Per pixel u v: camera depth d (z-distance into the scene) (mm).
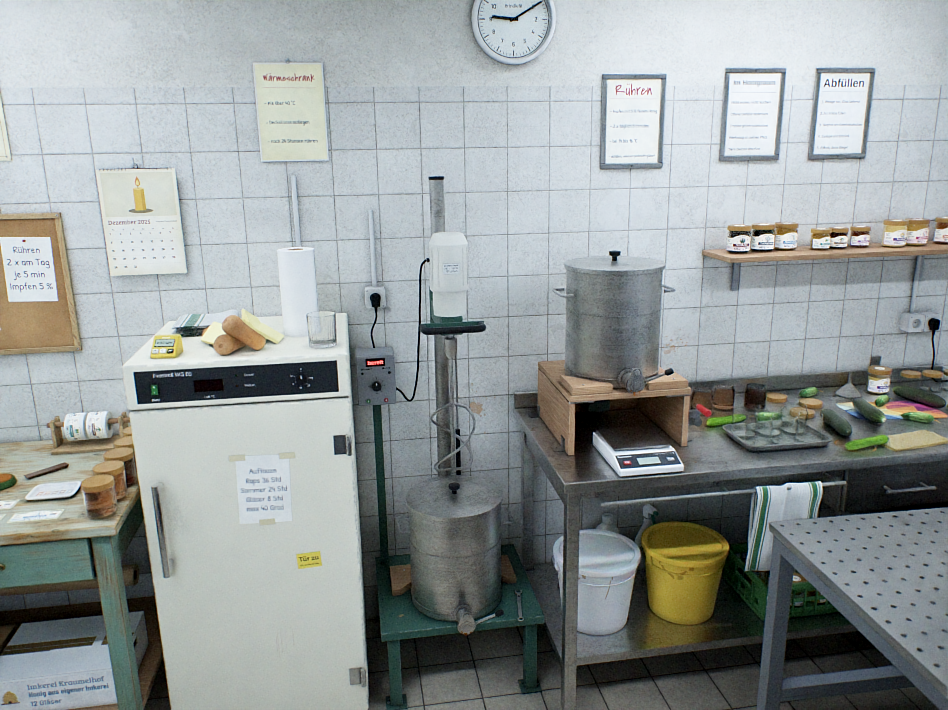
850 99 2792
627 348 2400
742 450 2444
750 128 2759
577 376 2488
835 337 3039
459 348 2797
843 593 1846
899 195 2927
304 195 2571
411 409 2827
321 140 2528
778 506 2289
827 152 2830
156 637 2573
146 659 2461
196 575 2228
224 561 2231
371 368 2554
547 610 2726
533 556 3071
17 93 2356
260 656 2330
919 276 3019
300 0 2418
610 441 2376
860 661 2736
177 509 2168
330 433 2184
